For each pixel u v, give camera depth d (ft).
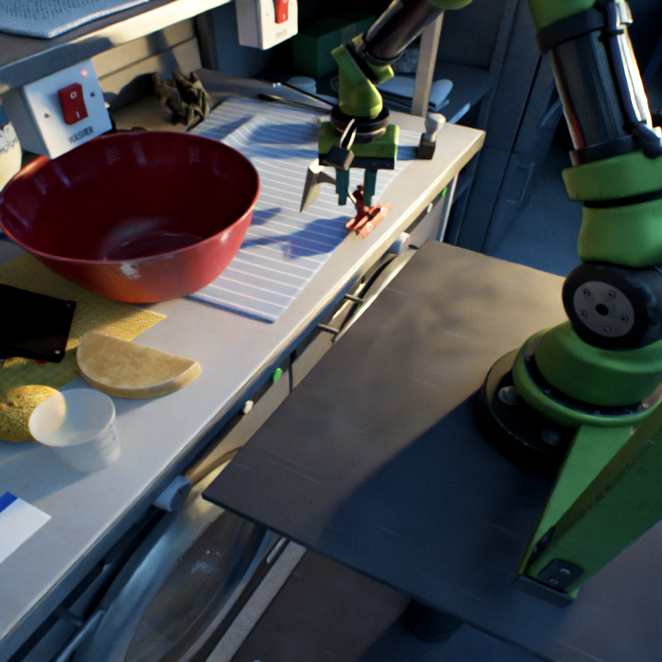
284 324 2.520
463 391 2.218
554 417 1.821
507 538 1.815
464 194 6.147
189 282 2.361
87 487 1.960
